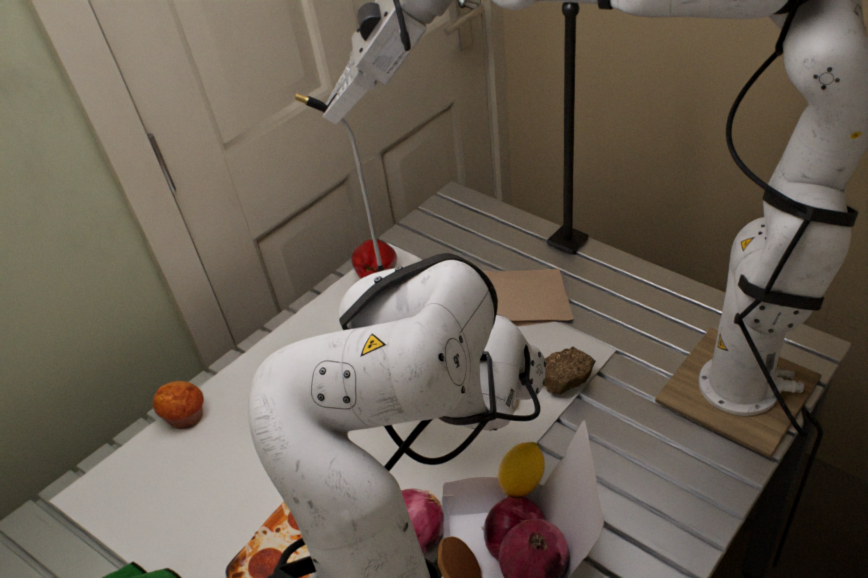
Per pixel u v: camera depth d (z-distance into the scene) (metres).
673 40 1.686
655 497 1.216
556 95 1.949
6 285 1.226
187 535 1.198
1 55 1.105
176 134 1.350
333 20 1.523
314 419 0.675
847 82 0.894
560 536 1.042
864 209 1.667
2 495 1.364
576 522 1.056
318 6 1.484
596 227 2.135
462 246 1.634
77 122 1.214
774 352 1.231
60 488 1.268
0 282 1.218
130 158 1.282
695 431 1.297
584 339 1.440
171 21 1.271
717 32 1.622
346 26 1.554
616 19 1.735
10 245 1.208
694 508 1.201
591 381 1.376
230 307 1.591
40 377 1.329
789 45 0.927
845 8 0.917
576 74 1.879
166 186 1.351
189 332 1.518
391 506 0.667
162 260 1.401
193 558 1.172
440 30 1.774
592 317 1.482
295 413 0.666
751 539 1.843
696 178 1.857
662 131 1.834
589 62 1.838
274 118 1.506
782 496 1.690
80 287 1.319
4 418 1.310
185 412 1.299
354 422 0.678
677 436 1.291
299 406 0.670
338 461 0.656
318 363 0.670
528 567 1.009
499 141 2.097
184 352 1.542
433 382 0.646
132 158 1.284
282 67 1.474
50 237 1.249
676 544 1.162
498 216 1.698
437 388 0.649
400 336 0.653
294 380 0.673
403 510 0.684
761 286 1.046
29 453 1.370
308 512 0.647
